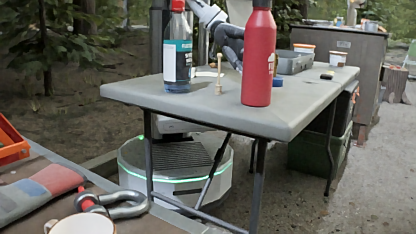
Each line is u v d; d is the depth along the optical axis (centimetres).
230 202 164.6
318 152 189.2
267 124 62.5
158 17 152.8
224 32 91.6
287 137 60.7
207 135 186.9
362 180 189.4
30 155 71.6
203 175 140.4
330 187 180.3
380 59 219.1
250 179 189.5
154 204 54.9
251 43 67.7
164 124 140.2
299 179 190.5
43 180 54.8
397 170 203.0
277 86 94.7
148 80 98.4
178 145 170.5
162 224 49.6
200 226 49.4
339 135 179.8
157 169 142.6
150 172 102.6
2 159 62.0
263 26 65.8
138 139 177.1
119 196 54.1
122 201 55.4
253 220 82.5
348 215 153.1
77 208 49.0
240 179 189.3
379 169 204.5
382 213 154.0
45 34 325.0
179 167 145.4
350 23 296.2
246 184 183.6
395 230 139.8
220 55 79.0
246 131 65.6
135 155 156.4
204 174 140.9
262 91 70.4
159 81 97.3
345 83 114.8
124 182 150.1
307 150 193.2
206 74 110.4
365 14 885.0
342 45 232.7
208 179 98.1
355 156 225.4
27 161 68.4
